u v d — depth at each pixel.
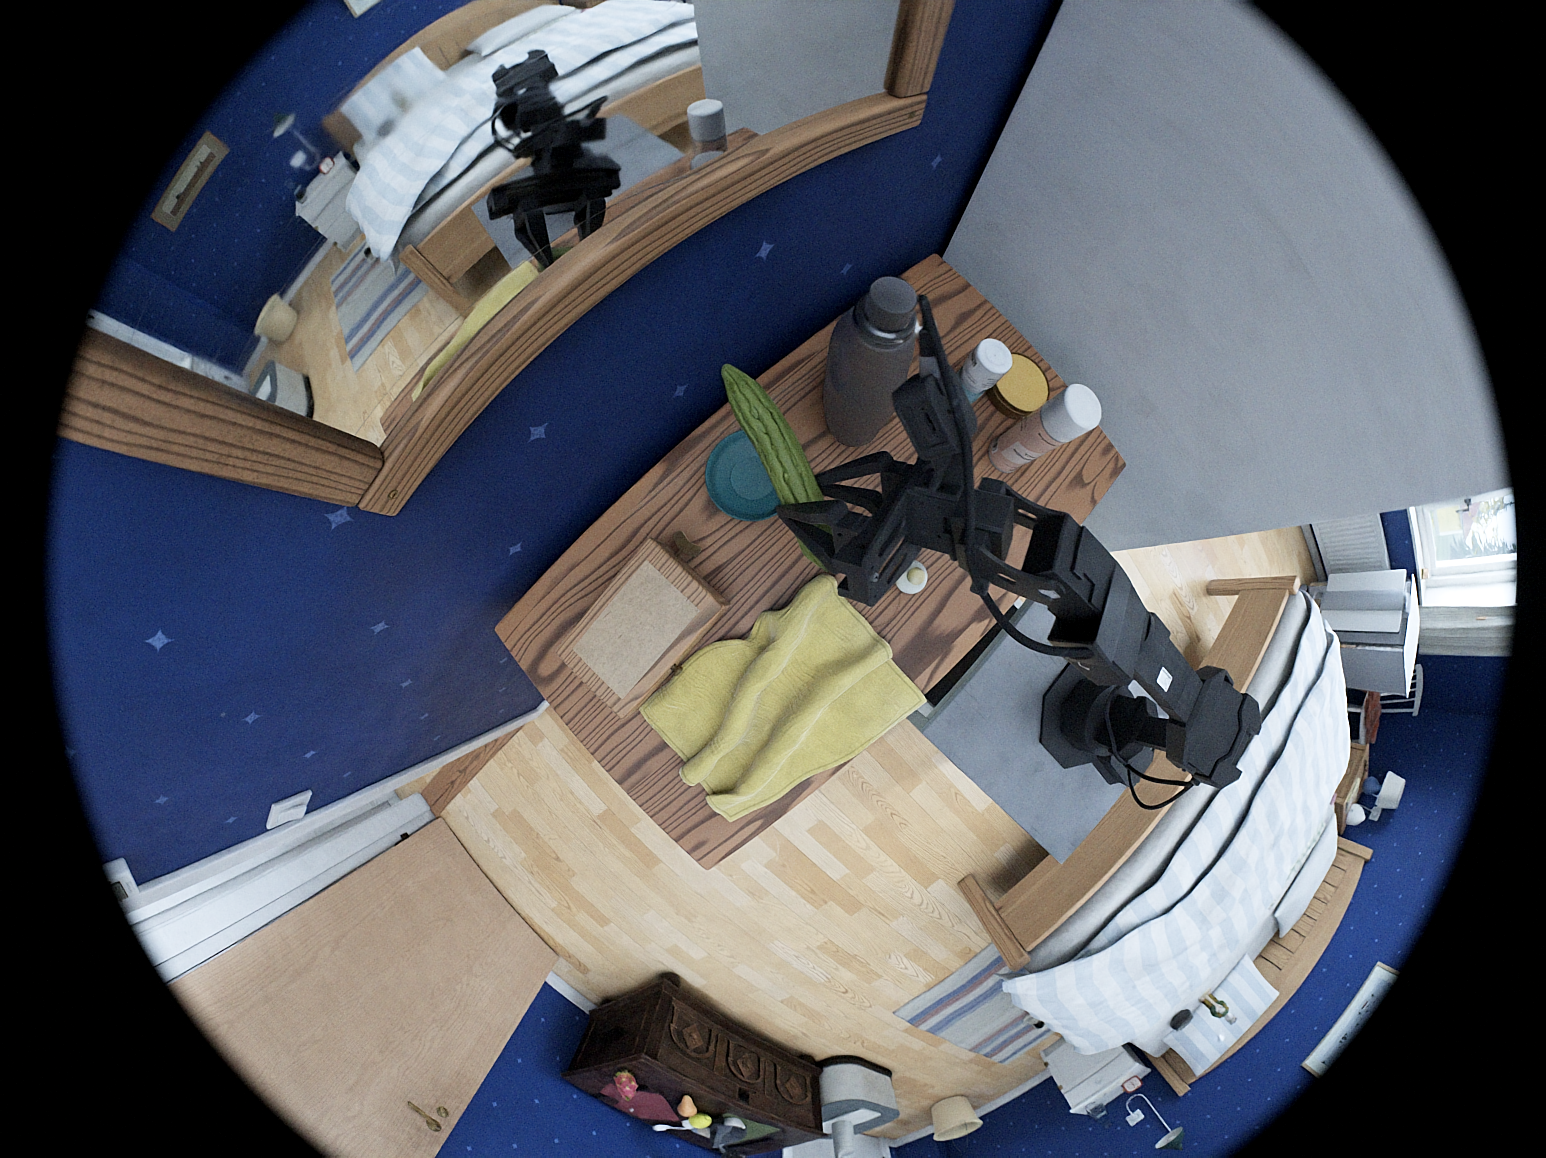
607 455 0.491
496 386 0.246
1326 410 0.217
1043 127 0.294
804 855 1.372
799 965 1.349
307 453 0.149
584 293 0.239
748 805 0.536
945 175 0.413
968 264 0.597
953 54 0.203
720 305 0.401
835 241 0.426
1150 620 0.261
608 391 0.391
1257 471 0.371
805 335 0.605
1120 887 0.859
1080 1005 0.706
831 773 0.542
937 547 0.307
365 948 0.637
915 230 0.515
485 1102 0.523
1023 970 1.327
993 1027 1.312
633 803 1.380
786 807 0.540
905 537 0.316
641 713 0.541
